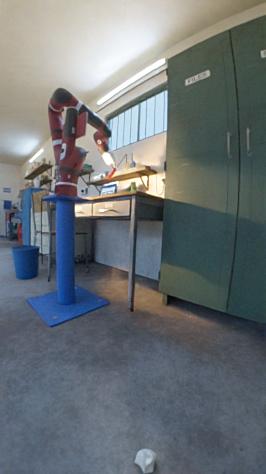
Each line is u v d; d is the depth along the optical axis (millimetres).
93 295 1211
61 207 970
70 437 319
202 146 871
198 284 931
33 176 4007
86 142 2441
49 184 3471
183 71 893
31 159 4305
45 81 1842
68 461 262
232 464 253
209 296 890
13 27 1034
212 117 816
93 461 270
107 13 1035
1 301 992
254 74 644
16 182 5291
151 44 1367
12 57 1379
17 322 798
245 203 754
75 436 324
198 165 896
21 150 4041
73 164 958
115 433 344
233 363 596
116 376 542
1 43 1172
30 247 1630
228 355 645
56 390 456
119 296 1251
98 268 2010
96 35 1259
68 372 538
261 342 710
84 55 1499
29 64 1526
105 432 344
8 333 698
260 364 573
